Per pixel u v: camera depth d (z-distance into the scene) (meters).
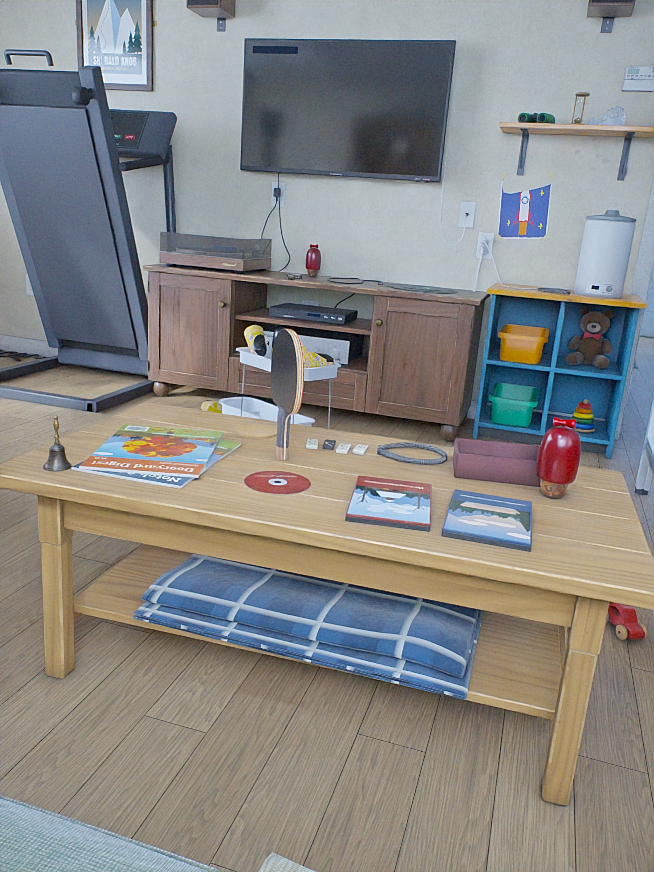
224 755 1.253
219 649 1.551
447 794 1.206
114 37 3.649
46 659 1.413
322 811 1.152
